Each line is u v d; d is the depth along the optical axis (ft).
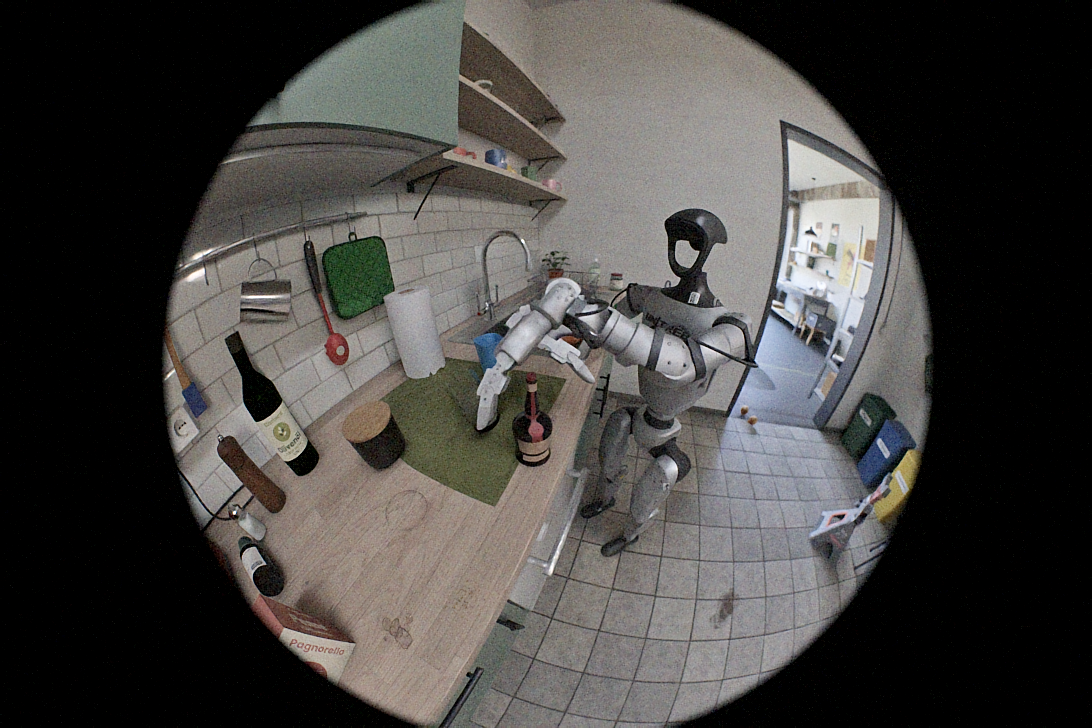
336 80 0.278
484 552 0.809
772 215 2.879
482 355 1.832
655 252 4.295
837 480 2.732
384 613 0.485
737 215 3.237
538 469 1.207
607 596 2.364
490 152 2.146
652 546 2.965
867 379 2.884
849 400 3.401
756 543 2.484
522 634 1.909
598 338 1.071
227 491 0.549
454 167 1.645
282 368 1.123
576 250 4.869
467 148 2.355
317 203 1.061
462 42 0.942
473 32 0.814
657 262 4.380
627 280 4.806
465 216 2.753
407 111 0.702
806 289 9.544
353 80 0.344
